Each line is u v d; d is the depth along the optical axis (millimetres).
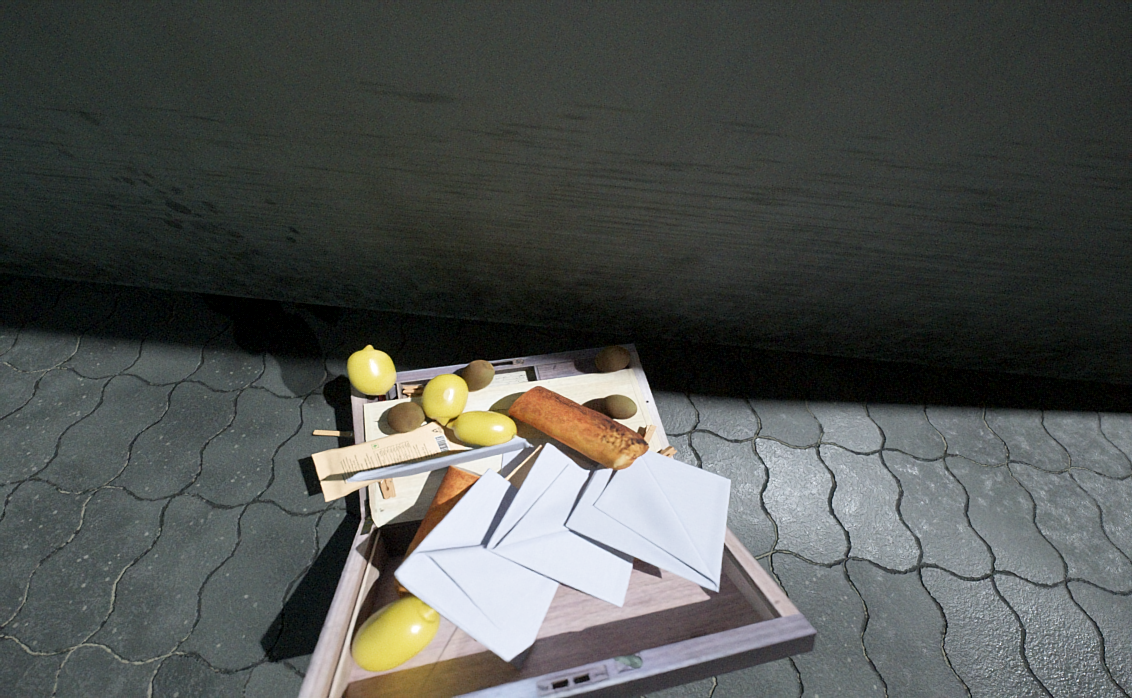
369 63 293
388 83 306
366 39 277
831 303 565
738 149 334
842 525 586
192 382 649
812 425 673
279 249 564
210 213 495
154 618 479
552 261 528
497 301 661
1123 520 615
